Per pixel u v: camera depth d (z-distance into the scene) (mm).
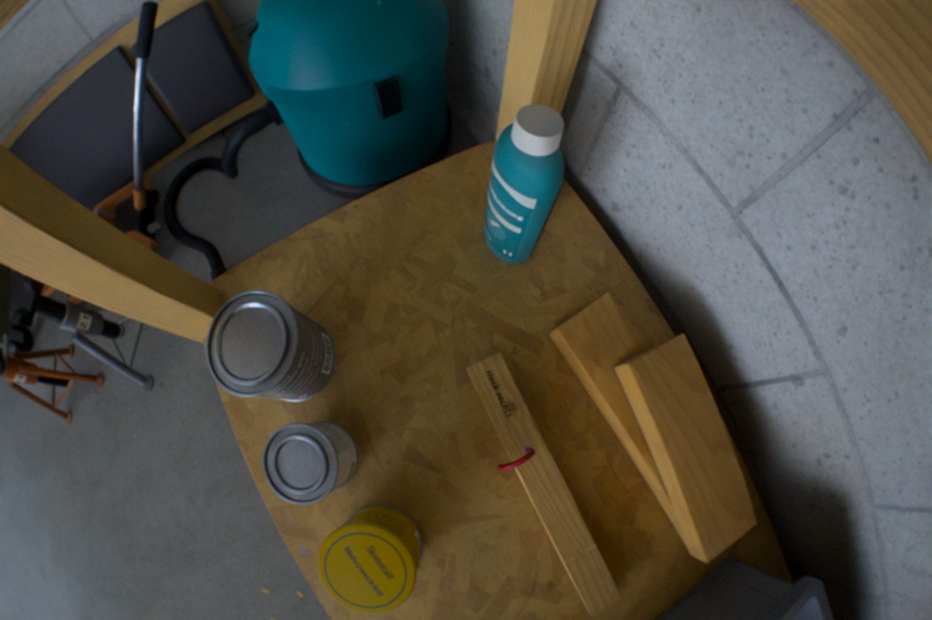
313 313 461
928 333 146
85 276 229
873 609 197
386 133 556
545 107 281
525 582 372
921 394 159
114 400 617
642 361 375
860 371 226
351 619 350
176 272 368
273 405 425
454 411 431
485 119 719
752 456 429
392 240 492
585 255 493
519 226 383
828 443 284
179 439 605
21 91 372
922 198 123
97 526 523
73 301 635
